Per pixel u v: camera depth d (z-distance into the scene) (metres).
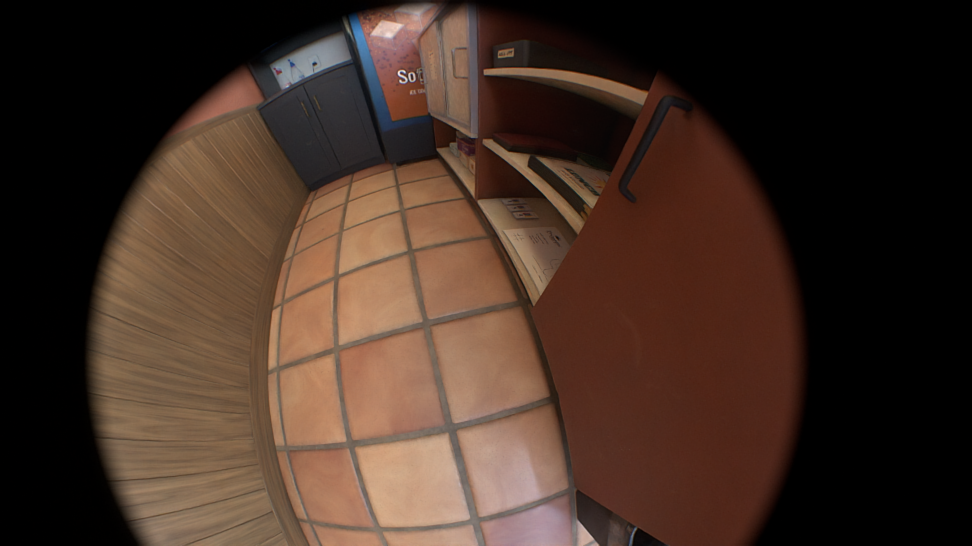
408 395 0.576
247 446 0.421
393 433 0.554
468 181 0.660
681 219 0.063
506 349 0.588
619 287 0.189
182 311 0.225
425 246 0.706
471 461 0.521
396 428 0.556
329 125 0.499
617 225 0.148
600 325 0.253
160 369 0.145
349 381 0.598
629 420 0.210
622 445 0.224
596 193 0.226
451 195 0.785
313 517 0.484
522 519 0.460
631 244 0.141
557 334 0.400
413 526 0.479
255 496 0.357
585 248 0.227
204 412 0.283
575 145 0.329
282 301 0.715
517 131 0.318
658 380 0.151
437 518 0.481
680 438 0.110
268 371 0.637
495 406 0.553
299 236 0.830
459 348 0.598
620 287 0.188
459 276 0.657
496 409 0.551
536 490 0.481
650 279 0.134
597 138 0.268
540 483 0.486
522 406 0.551
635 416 0.196
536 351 0.581
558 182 0.246
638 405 0.190
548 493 0.475
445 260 0.678
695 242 0.060
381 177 0.904
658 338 0.144
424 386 0.580
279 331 0.676
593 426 0.311
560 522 0.440
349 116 0.490
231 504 0.248
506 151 0.323
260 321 0.619
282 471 0.531
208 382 0.323
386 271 0.685
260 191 0.485
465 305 0.630
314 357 0.632
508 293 0.632
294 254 0.790
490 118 0.277
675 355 0.121
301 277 0.729
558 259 0.524
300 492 0.511
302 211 0.911
